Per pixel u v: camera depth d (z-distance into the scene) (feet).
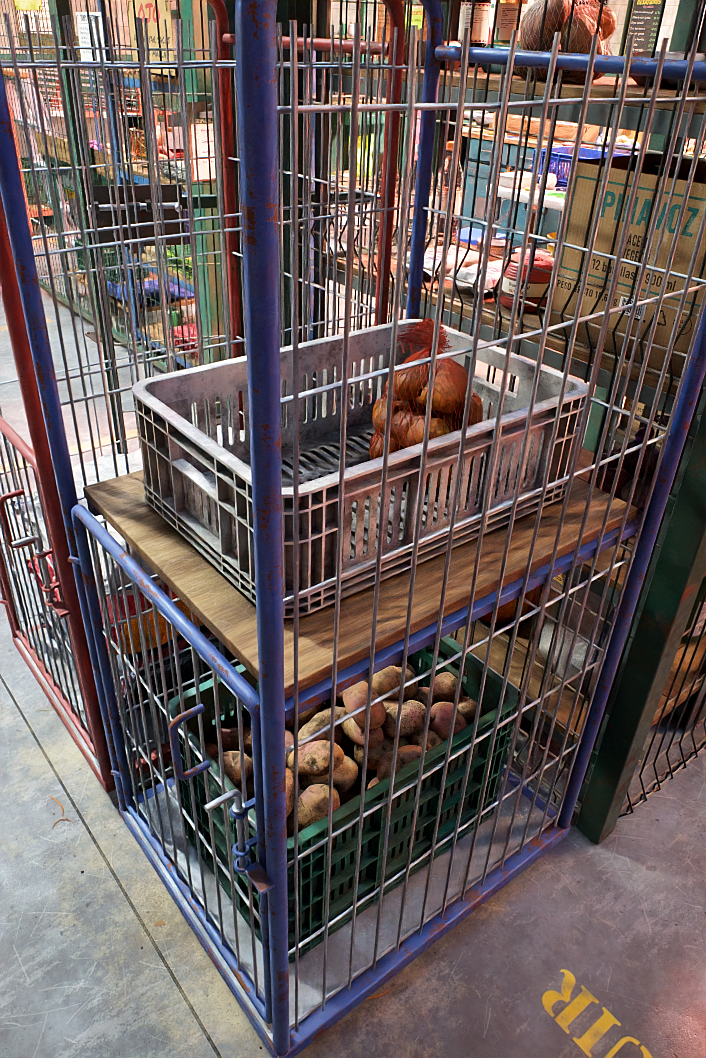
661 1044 4.351
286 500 2.623
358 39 1.643
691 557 4.080
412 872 4.548
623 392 3.584
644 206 4.025
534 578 3.262
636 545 3.690
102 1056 4.211
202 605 2.944
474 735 3.530
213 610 2.921
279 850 2.869
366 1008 4.468
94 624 3.988
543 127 2.093
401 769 3.963
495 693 4.559
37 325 3.203
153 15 9.138
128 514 3.464
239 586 2.975
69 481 3.616
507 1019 4.441
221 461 2.751
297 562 2.262
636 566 3.796
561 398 2.741
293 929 4.023
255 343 1.816
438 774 4.218
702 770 6.009
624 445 3.182
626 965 4.722
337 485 2.697
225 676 2.701
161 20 9.036
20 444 4.079
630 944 4.833
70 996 4.467
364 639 2.811
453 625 3.011
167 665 5.409
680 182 3.845
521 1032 4.385
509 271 4.976
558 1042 4.346
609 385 4.184
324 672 2.692
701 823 5.601
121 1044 4.265
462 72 1.851
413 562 2.636
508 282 4.999
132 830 4.819
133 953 4.688
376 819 4.025
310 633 2.829
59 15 5.487
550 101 2.088
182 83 3.428
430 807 4.379
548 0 4.105
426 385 3.470
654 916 4.993
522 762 5.684
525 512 3.508
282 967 3.317
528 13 4.317
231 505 2.855
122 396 11.577
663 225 3.183
